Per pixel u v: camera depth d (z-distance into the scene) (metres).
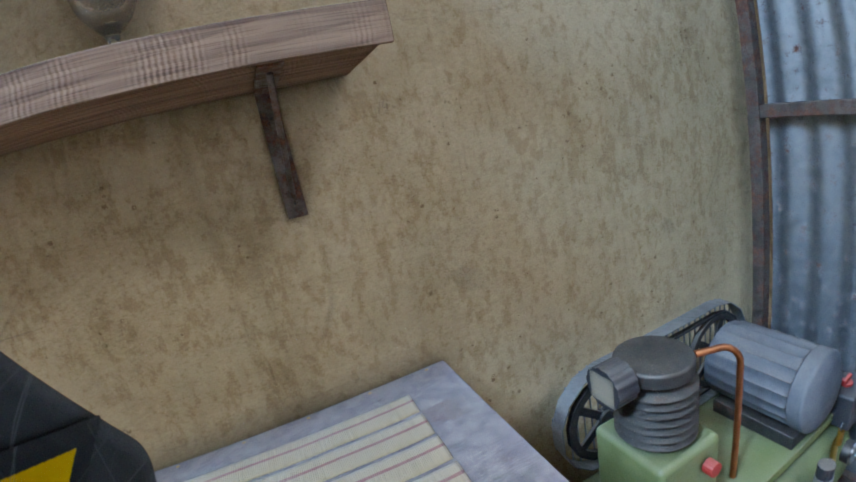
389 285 0.698
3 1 0.446
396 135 0.665
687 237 0.942
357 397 0.686
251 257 0.614
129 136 0.534
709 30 0.882
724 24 0.899
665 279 0.935
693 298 0.983
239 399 0.637
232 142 0.582
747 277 1.059
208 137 0.570
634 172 0.853
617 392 0.586
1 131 0.358
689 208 0.931
